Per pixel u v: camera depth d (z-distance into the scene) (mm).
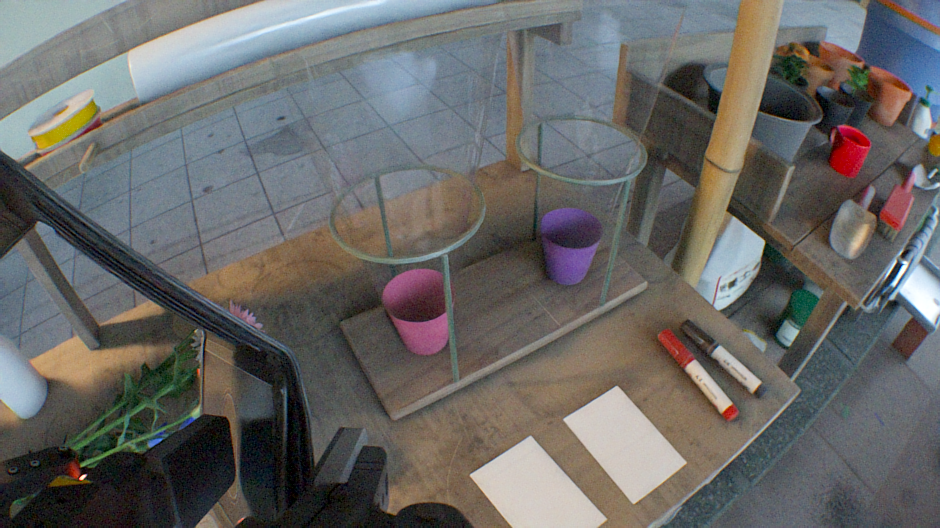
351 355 580
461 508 449
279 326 612
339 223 751
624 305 624
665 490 450
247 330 97
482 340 575
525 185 806
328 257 699
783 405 504
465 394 542
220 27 409
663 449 481
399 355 563
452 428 512
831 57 1037
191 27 403
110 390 531
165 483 93
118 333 600
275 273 679
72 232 91
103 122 422
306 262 693
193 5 435
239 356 136
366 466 112
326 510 81
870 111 1026
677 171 941
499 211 760
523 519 437
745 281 1175
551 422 514
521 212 757
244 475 128
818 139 914
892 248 662
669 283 649
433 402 535
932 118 1098
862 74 899
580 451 488
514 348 566
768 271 1308
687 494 444
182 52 396
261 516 115
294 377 103
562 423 512
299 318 621
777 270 1310
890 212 651
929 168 872
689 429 496
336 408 529
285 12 433
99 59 404
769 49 486
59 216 73
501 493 457
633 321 606
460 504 452
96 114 389
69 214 73
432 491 462
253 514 121
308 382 553
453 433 508
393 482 469
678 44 870
